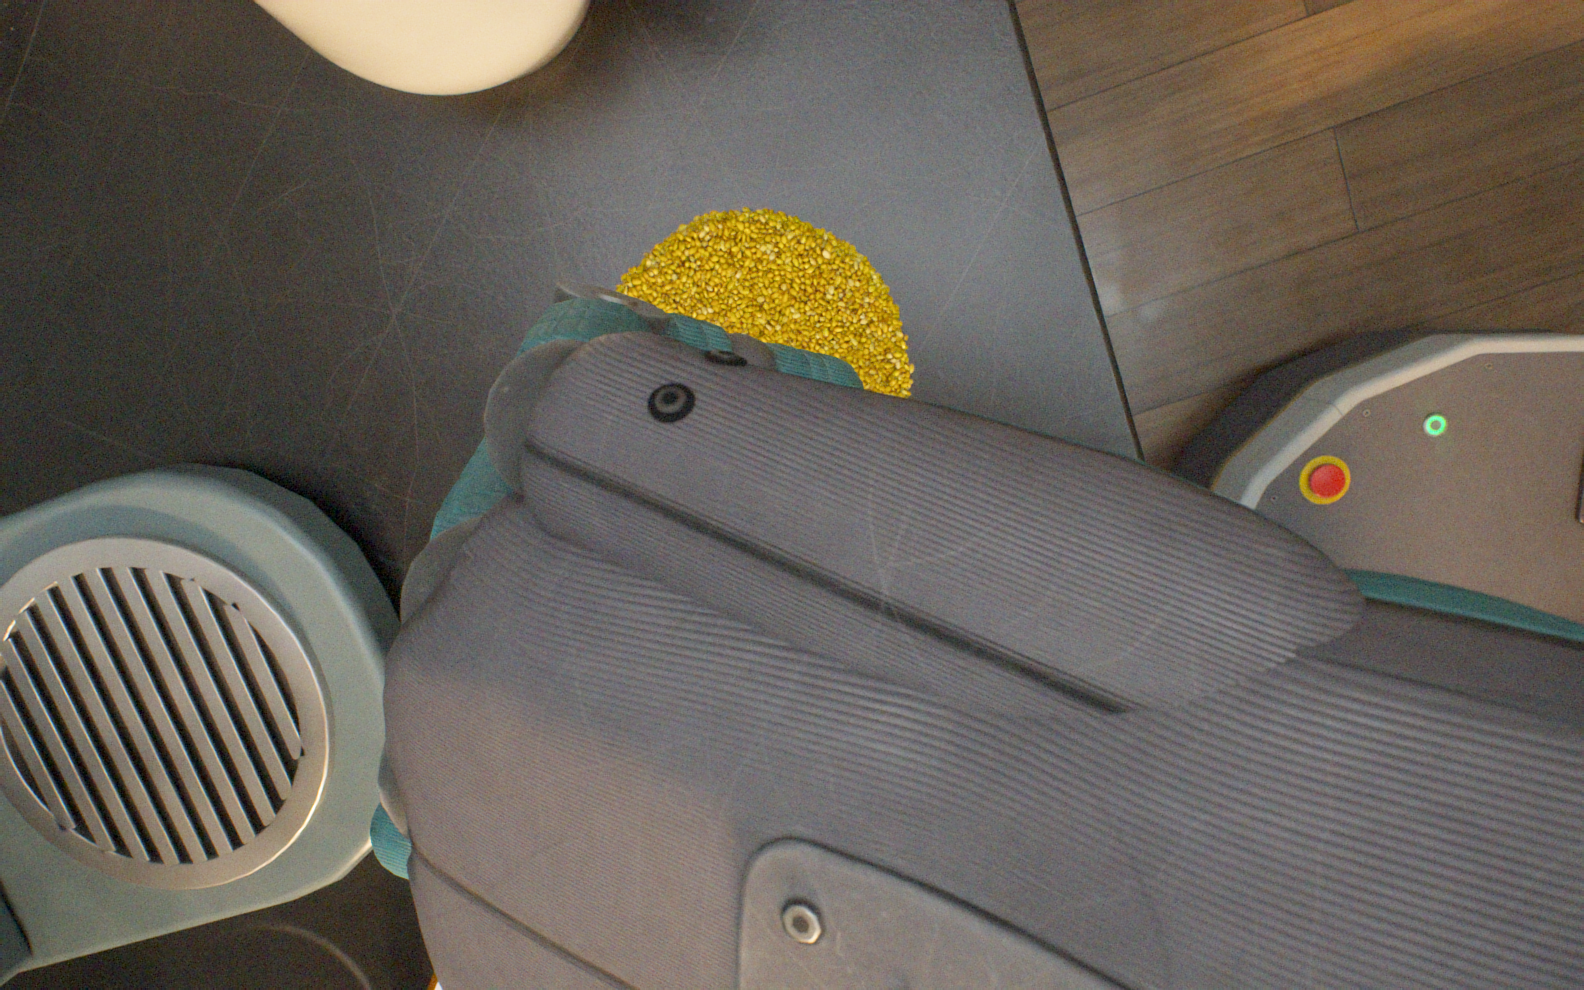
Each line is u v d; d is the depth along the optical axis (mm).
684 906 71
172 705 286
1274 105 1104
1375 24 1082
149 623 278
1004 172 267
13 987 341
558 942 80
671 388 72
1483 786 51
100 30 276
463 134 275
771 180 272
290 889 296
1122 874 56
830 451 68
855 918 63
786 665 68
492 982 89
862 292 273
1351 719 55
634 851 72
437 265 283
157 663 280
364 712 283
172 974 336
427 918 94
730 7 264
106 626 283
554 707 72
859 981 63
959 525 64
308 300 287
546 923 80
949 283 274
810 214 273
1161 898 55
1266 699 57
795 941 65
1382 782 53
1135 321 1160
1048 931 57
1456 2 1072
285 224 283
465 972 92
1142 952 55
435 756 82
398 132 276
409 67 221
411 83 230
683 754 68
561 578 76
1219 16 1091
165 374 294
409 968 329
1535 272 1120
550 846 77
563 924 79
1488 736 52
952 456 67
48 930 305
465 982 93
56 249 289
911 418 70
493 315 284
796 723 66
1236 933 53
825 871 63
